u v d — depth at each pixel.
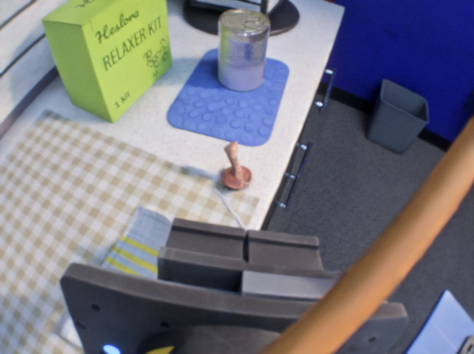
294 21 0.588
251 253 0.097
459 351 0.218
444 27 1.041
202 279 0.086
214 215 0.357
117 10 0.321
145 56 0.426
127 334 0.077
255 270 0.084
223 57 0.428
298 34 0.579
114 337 0.078
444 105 1.380
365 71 1.517
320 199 1.404
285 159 0.404
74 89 0.412
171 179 0.382
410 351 0.235
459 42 1.043
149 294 0.070
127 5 0.332
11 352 0.239
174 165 0.393
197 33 0.567
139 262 0.316
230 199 0.369
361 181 1.464
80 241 0.331
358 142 1.601
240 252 0.097
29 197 0.359
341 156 1.544
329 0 1.195
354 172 1.492
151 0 0.369
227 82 0.460
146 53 0.424
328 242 1.288
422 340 0.240
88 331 0.079
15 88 0.395
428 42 1.166
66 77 0.396
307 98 0.470
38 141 0.412
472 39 0.973
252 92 0.469
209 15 0.581
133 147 0.407
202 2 0.567
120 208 0.357
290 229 1.320
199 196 0.370
